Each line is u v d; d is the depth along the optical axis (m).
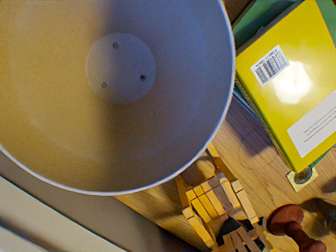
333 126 0.217
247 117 0.264
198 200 0.238
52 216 0.183
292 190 0.317
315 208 0.340
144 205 0.292
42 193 0.207
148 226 0.306
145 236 0.281
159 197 0.290
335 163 0.311
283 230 0.320
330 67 0.193
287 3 0.191
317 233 0.365
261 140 0.278
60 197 0.222
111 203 0.285
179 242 0.332
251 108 0.228
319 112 0.208
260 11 0.191
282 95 0.197
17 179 0.196
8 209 0.155
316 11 0.173
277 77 0.190
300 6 0.170
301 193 0.322
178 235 0.320
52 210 0.188
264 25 0.196
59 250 0.162
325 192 0.330
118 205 0.293
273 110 0.201
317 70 0.193
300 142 0.218
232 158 0.282
